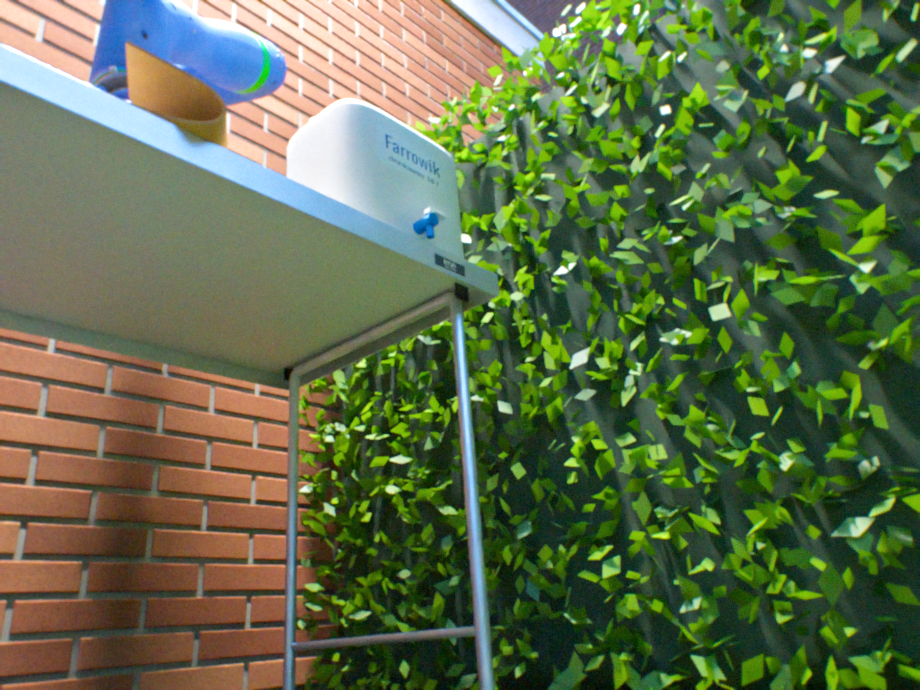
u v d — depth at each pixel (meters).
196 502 1.474
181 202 0.954
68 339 1.265
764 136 1.090
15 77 0.712
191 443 1.506
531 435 1.262
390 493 1.471
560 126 1.383
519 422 1.256
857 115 0.951
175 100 0.882
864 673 0.797
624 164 1.260
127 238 1.025
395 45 2.539
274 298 1.228
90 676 1.246
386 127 1.175
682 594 0.960
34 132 0.813
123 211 0.964
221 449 1.552
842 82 1.028
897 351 0.892
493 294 1.204
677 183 1.133
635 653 1.042
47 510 1.272
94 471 1.349
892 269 0.876
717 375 1.053
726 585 0.976
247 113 1.917
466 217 1.445
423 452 1.440
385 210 1.107
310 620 1.510
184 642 1.372
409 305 1.290
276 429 1.671
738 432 1.012
